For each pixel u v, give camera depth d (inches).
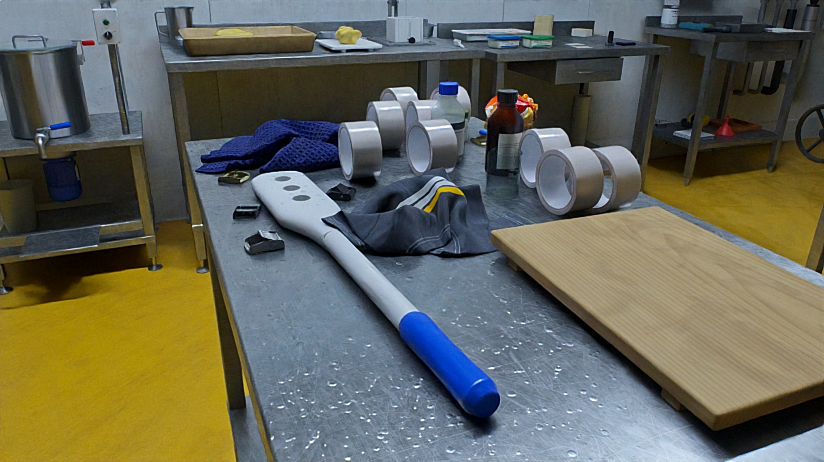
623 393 19.89
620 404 19.38
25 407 69.59
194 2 109.83
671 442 17.82
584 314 22.83
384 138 43.96
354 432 18.05
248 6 113.70
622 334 21.03
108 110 110.74
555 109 150.11
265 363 21.13
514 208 35.23
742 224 124.14
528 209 35.12
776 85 172.22
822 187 146.79
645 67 151.95
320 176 40.11
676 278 24.92
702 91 137.05
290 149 40.42
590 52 114.97
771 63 174.30
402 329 21.75
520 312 24.54
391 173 40.90
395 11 115.09
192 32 103.63
